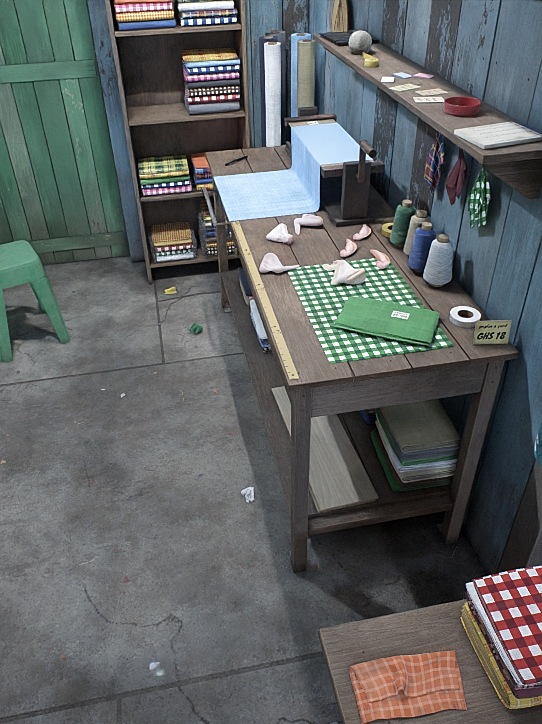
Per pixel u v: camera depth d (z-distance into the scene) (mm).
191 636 1840
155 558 2057
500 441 1775
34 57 3040
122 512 2212
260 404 2324
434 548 2064
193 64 2871
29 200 3442
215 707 1681
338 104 2816
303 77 2872
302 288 1854
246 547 2084
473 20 1614
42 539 2128
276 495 2258
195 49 3026
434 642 1378
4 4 2890
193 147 3342
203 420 2584
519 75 1455
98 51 2998
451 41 1741
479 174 1620
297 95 2966
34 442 2503
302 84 2893
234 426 2552
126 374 2841
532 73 1406
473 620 1352
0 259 2820
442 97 1646
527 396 1605
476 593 1316
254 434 2512
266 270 1923
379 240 2099
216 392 2724
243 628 1857
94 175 3431
